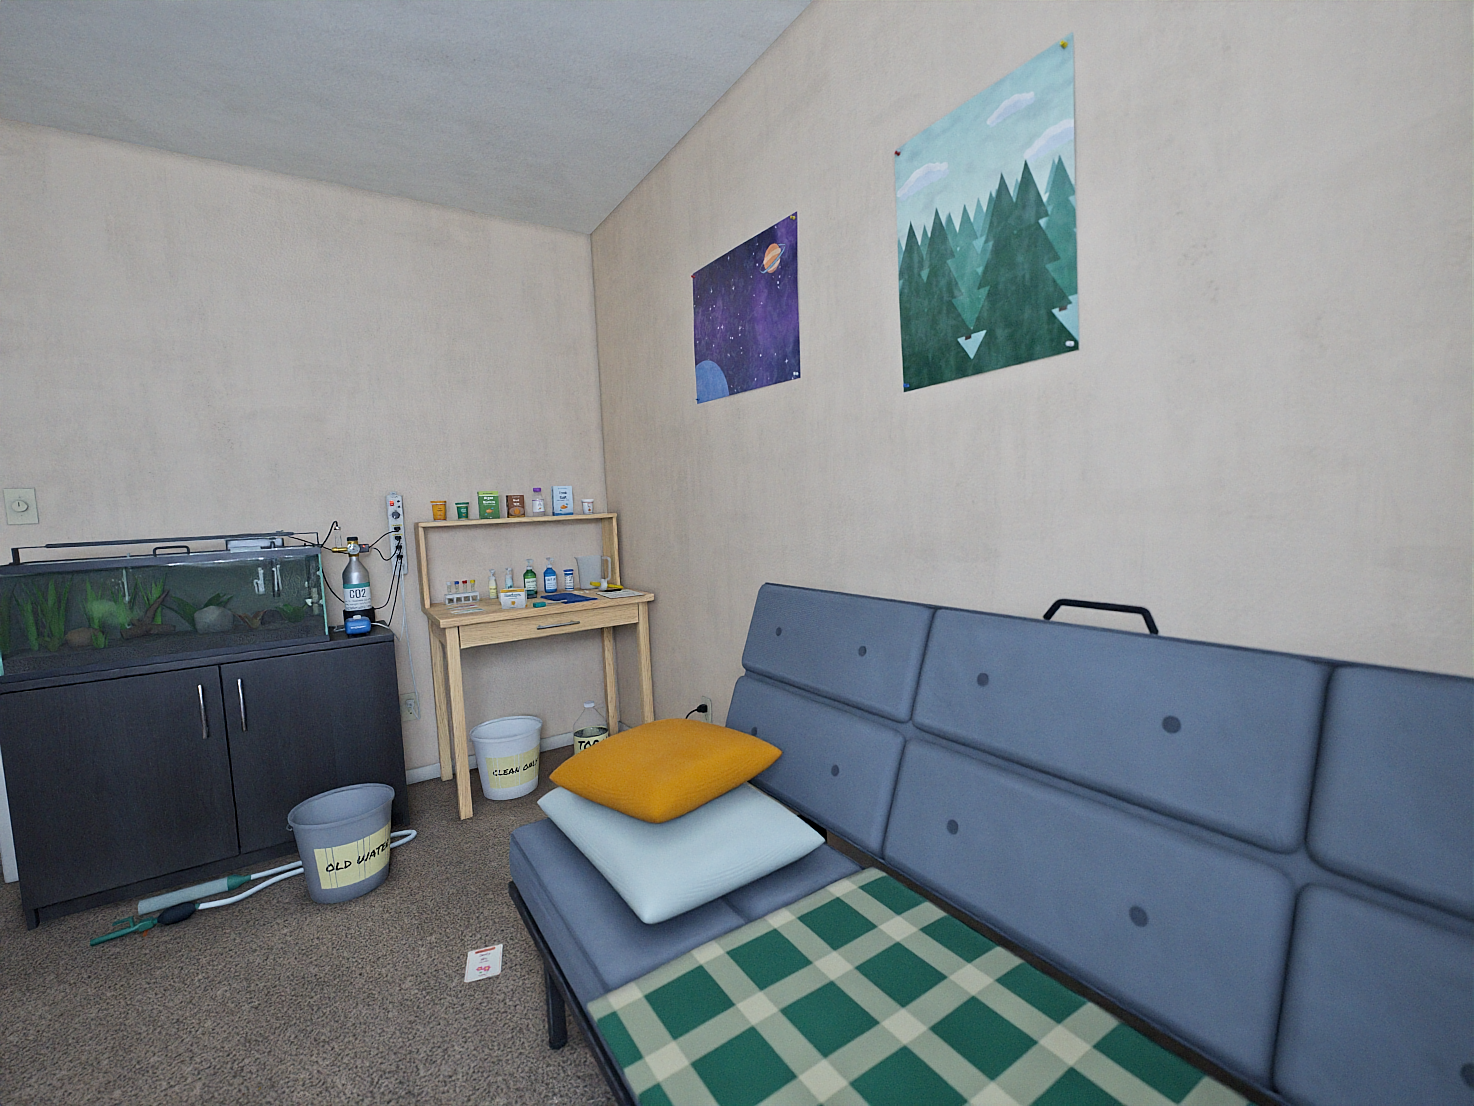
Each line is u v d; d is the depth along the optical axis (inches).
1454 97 31.14
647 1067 31.65
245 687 82.21
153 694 77.38
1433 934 26.24
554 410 119.50
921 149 57.16
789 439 76.35
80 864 74.52
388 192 102.98
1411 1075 25.59
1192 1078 29.78
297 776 85.64
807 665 60.76
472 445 111.97
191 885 80.72
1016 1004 34.42
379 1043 55.15
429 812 97.80
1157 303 42.59
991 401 53.48
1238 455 39.55
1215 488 40.70
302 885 79.64
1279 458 37.89
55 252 83.37
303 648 85.41
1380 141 33.36
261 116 82.37
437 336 108.24
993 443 53.64
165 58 71.46
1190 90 40.10
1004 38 49.98
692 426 95.33
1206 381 40.64
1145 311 43.23
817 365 71.15
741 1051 32.24
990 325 52.87
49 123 81.91
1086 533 47.76
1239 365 39.14
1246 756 32.48
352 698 88.73
